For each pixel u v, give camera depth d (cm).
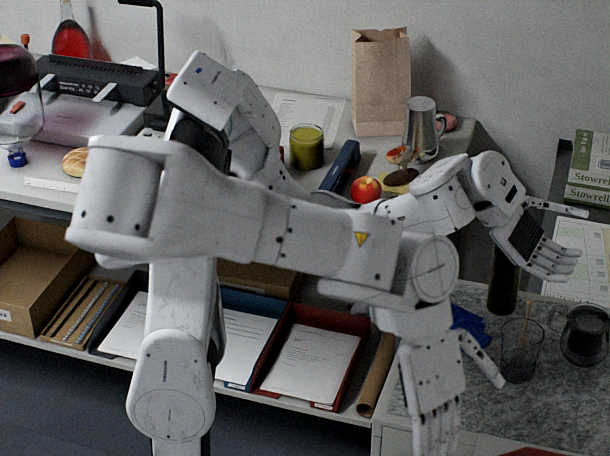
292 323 313.4
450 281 118.6
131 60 308.0
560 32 270.2
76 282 328.2
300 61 300.3
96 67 294.2
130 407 178.1
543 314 202.9
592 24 266.1
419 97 269.1
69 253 341.1
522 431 177.0
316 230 110.7
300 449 309.8
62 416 320.3
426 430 122.7
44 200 259.0
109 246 109.2
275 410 323.3
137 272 326.0
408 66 274.1
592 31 267.2
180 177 108.4
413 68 290.1
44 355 343.6
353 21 287.9
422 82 291.6
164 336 168.5
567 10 266.2
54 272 334.3
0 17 325.4
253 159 181.9
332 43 293.8
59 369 338.0
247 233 108.8
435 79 289.8
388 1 281.2
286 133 285.0
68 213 263.0
